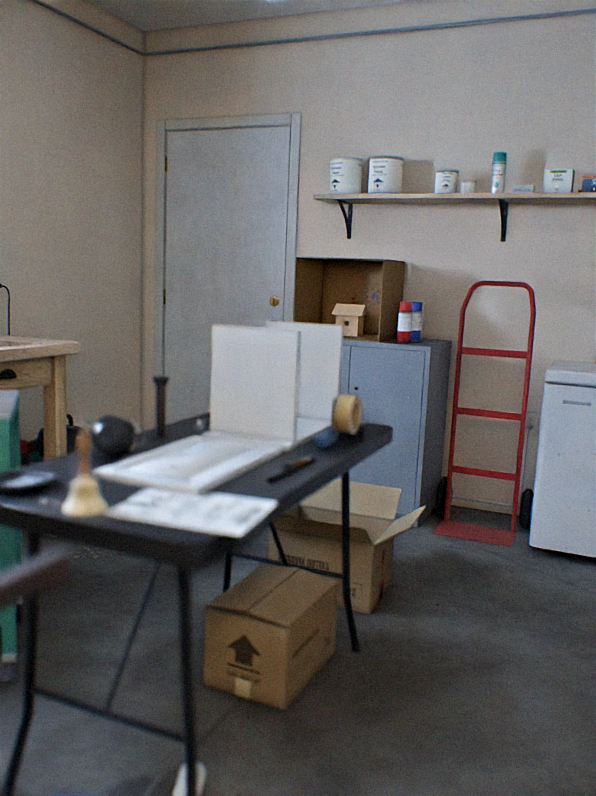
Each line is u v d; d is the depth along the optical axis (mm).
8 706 2015
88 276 4161
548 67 3537
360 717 2031
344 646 2420
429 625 2594
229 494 1543
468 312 3847
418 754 1882
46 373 3124
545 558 3282
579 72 3487
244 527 1341
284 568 2389
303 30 3999
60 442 3234
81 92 3954
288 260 4204
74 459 1774
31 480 1569
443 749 1906
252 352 1995
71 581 2836
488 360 3839
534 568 3160
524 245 3691
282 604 2132
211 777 1764
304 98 4049
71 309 4059
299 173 4119
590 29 3444
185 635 1440
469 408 3615
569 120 3532
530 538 3316
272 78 4108
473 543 3435
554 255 3640
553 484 3232
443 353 3740
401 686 2195
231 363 2026
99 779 1741
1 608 1021
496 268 3760
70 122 3901
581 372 3124
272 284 4278
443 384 3820
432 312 3923
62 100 3830
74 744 1865
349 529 2311
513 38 3582
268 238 4249
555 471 3221
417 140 3833
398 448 3598
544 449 3227
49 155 3785
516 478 3561
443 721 2028
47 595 2706
